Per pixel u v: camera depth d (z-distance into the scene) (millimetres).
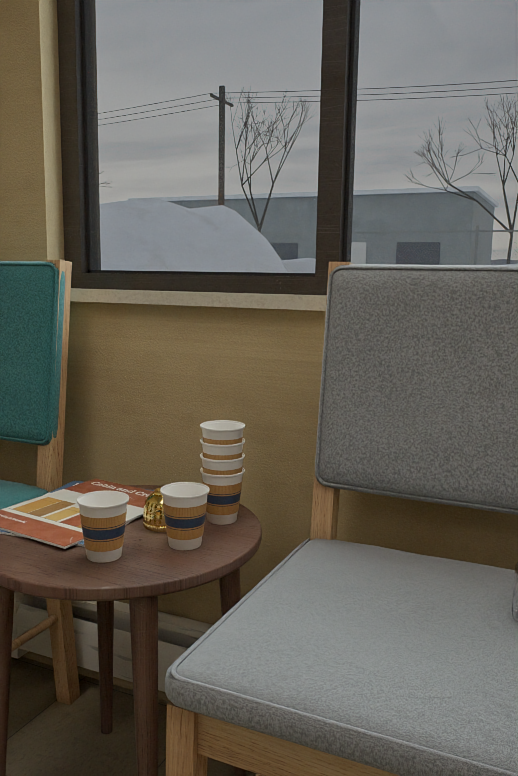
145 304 1397
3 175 1499
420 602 926
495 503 1015
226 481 1116
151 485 1339
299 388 1285
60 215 1509
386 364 1073
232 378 1340
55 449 1372
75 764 1304
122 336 1431
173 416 1408
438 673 750
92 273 1506
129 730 1403
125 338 1429
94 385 1479
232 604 1197
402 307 1061
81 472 1528
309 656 774
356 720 679
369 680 730
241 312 1312
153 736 975
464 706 688
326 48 1230
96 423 1491
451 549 1210
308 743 687
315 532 1144
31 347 1358
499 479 1006
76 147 1477
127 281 1472
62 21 1446
